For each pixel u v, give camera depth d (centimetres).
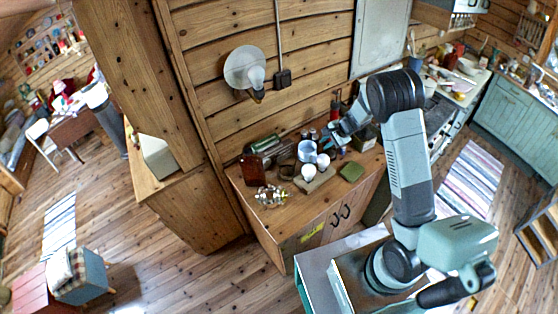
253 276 141.9
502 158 183.6
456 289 17.5
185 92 69.6
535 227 102.0
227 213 134.9
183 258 152.3
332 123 79.6
